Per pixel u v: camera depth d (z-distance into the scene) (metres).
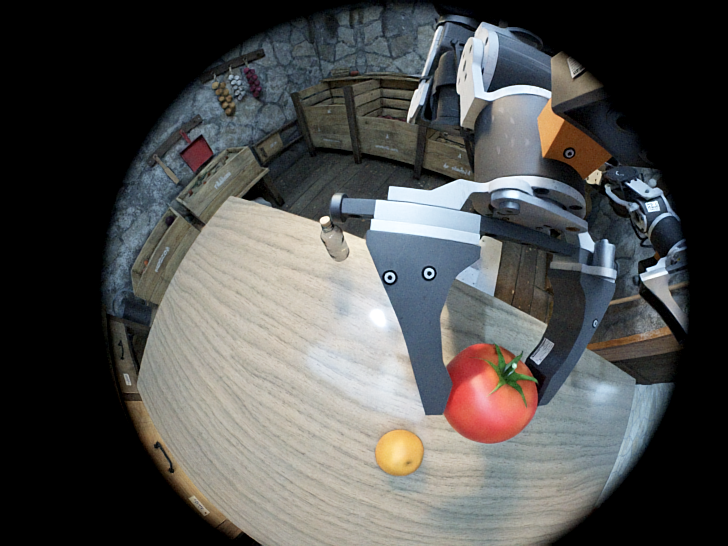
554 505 0.152
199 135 0.566
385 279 0.063
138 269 0.542
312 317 0.305
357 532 0.164
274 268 0.337
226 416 0.230
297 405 0.253
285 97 0.990
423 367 0.070
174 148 0.471
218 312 0.302
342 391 0.266
